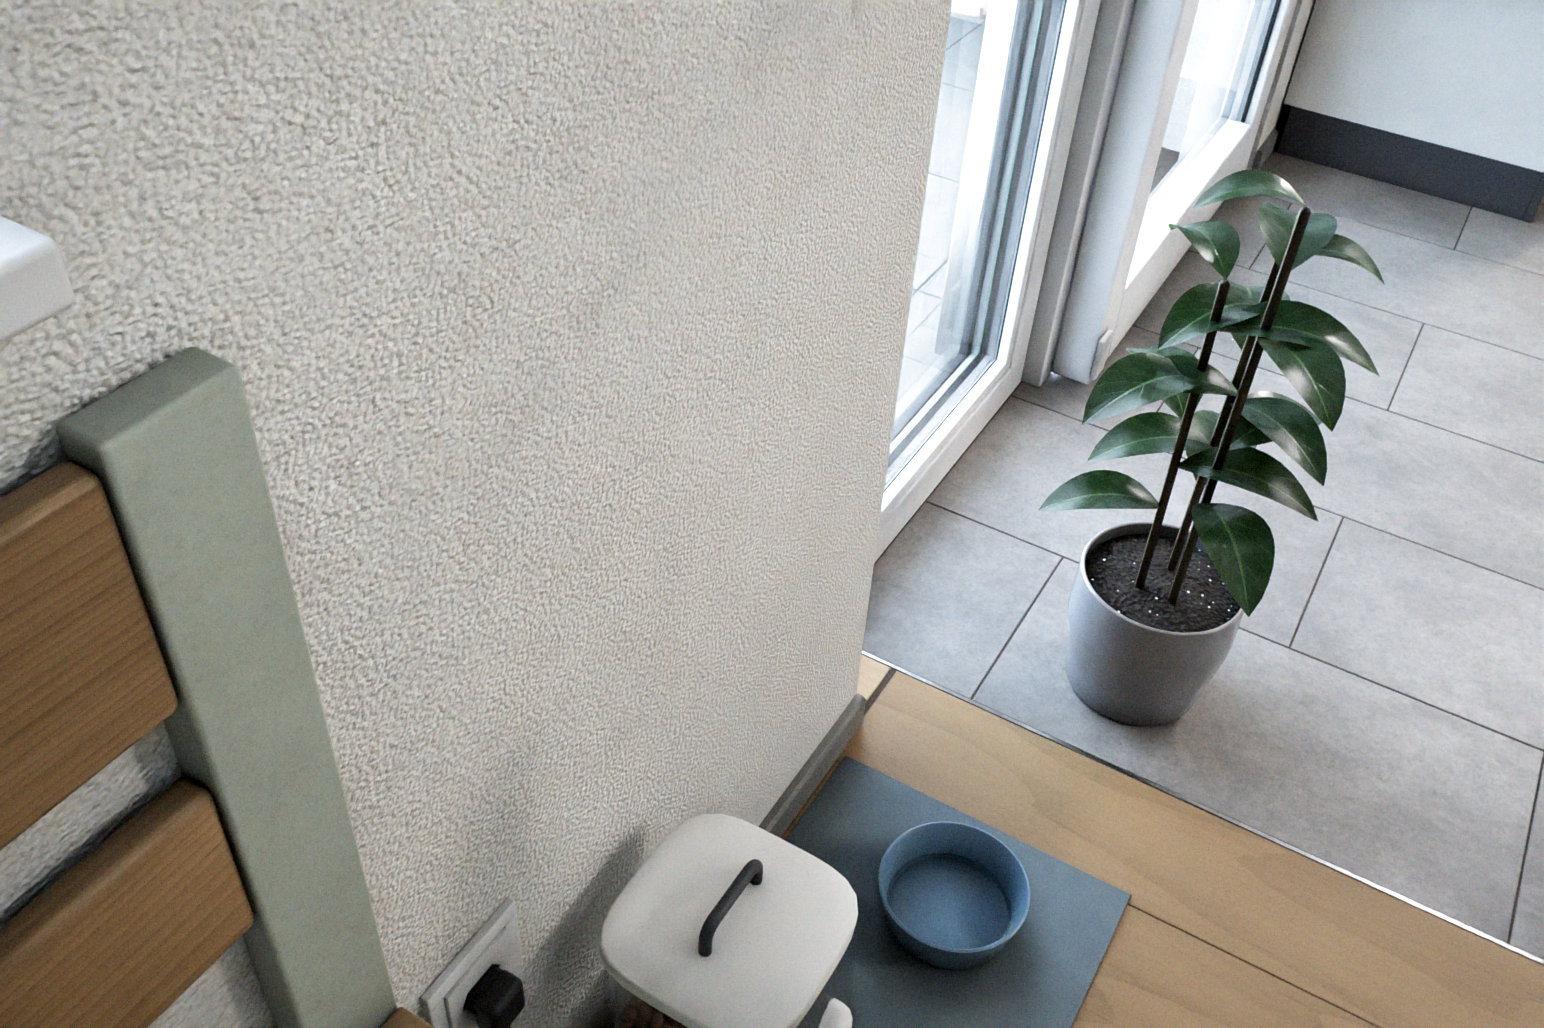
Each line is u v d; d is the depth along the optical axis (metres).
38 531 0.439
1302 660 1.668
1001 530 1.820
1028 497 1.876
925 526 1.817
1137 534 1.594
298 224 0.524
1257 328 1.270
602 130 0.679
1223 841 1.455
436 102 0.566
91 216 0.444
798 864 1.029
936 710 1.572
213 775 0.559
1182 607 1.497
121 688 0.497
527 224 0.654
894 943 1.336
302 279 0.537
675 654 1.018
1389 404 2.100
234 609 0.531
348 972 0.712
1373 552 1.829
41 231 0.430
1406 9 2.491
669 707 1.047
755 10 0.767
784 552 1.144
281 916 0.639
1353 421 2.058
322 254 0.542
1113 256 1.925
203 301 0.498
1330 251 1.283
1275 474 1.375
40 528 0.439
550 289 0.692
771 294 0.928
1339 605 1.746
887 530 1.750
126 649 0.492
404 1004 0.845
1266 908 1.395
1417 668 1.669
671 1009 0.941
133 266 0.465
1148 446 1.402
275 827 0.608
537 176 0.647
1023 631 1.678
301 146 0.511
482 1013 0.894
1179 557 1.529
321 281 0.547
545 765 0.894
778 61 0.813
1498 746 1.580
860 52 0.908
